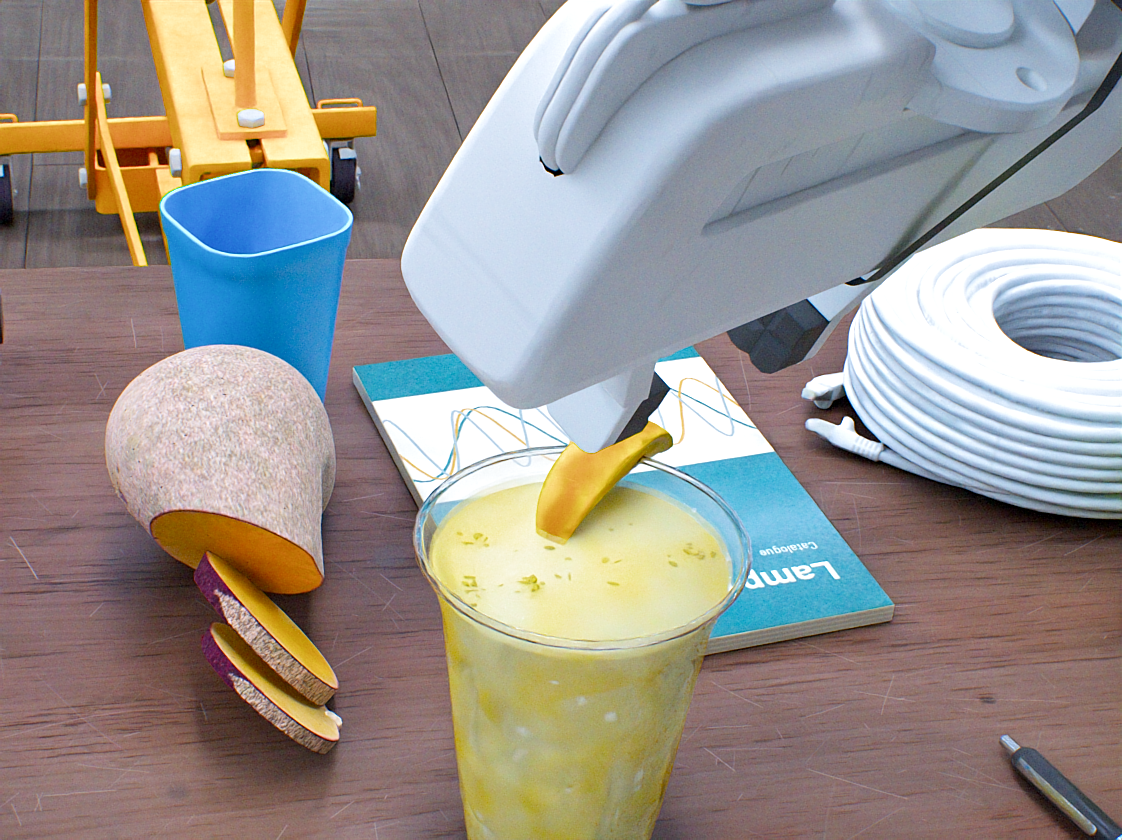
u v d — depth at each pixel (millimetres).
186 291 810
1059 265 913
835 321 480
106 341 911
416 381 885
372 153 2752
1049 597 800
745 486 835
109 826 667
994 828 692
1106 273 908
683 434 864
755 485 836
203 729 708
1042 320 918
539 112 332
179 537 710
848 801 698
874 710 738
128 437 714
